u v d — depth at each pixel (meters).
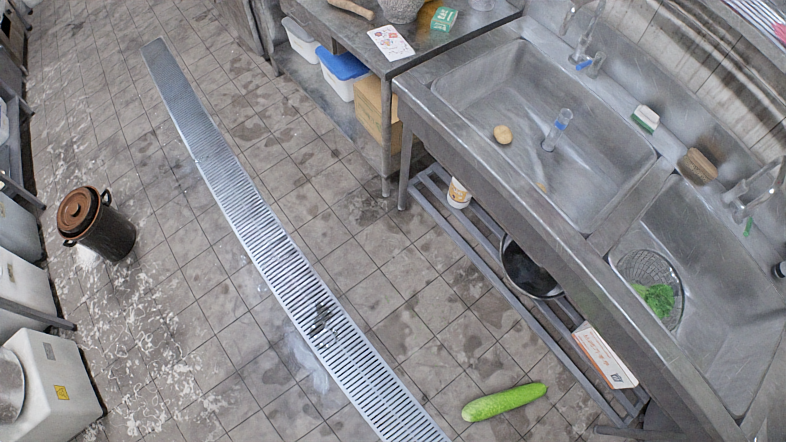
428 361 1.566
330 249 1.768
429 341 1.603
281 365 1.539
